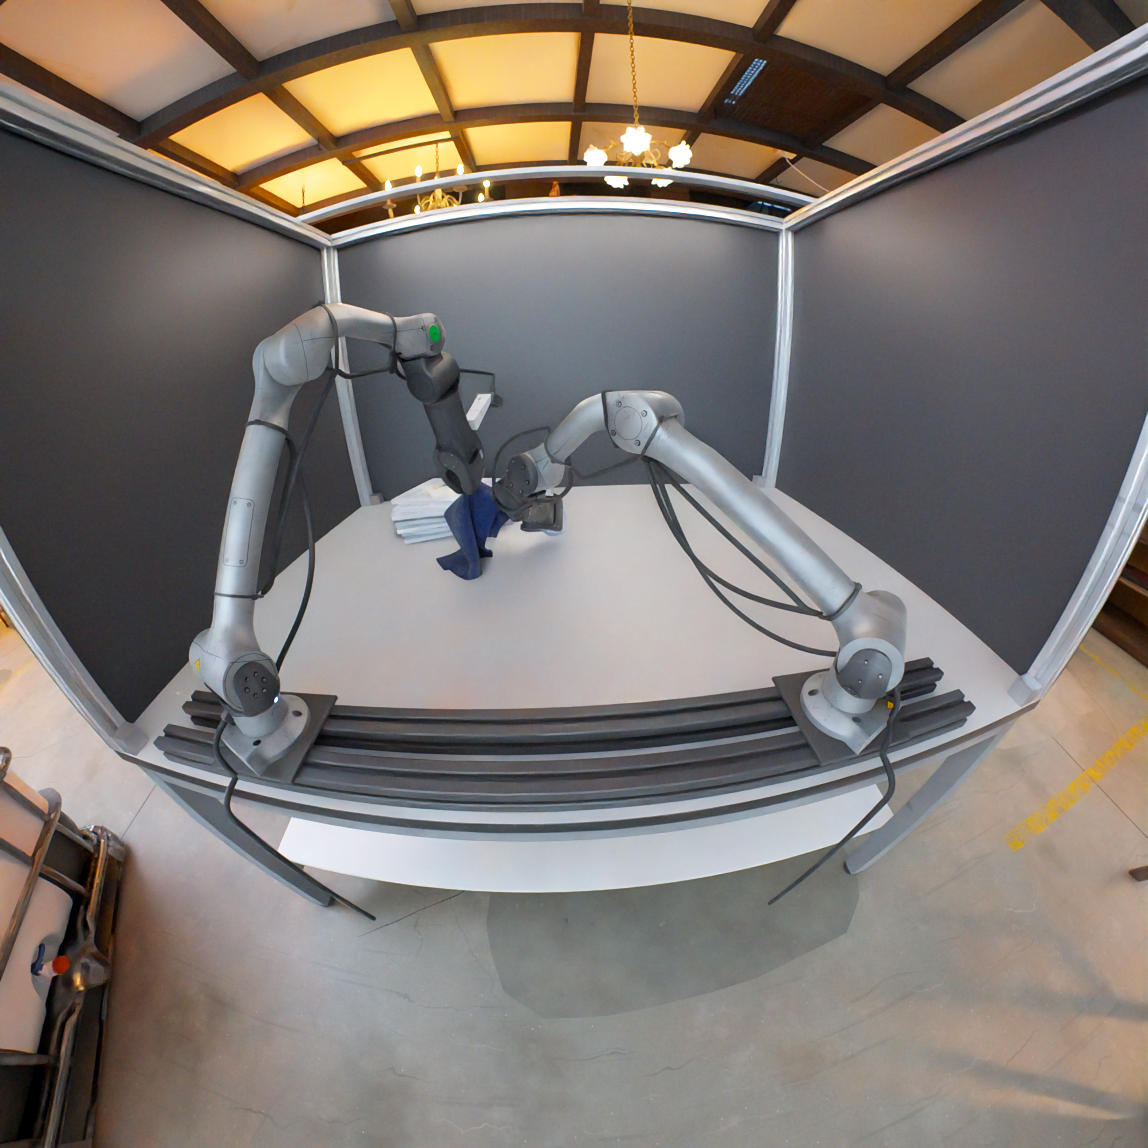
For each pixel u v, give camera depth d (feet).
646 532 3.104
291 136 4.378
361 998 1.627
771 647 1.798
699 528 3.158
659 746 1.338
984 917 1.566
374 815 1.079
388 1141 0.792
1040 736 2.876
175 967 1.310
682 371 3.705
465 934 2.230
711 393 3.825
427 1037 1.466
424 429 3.878
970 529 1.701
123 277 0.921
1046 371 0.997
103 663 1.079
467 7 2.388
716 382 3.764
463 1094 1.142
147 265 1.035
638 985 1.882
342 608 2.224
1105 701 2.861
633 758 1.167
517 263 3.089
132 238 0.878
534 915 2.407
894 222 1.623
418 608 2.215
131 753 1.035
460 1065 1.320
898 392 2.146
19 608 0.630
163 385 1.401
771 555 1.192
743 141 6.345
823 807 2.367
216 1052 0.926
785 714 1.305
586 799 1.086
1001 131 0.630
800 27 2.372
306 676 1.665
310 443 3.082
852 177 6.686
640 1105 1.105
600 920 2.366
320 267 2.745
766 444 4.109
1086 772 2.184
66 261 0.604
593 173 2.242
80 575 0.984
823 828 2.216
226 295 1.721
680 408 1.360
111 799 2.397
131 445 1.251
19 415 0.606
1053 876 1.529
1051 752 2.625
